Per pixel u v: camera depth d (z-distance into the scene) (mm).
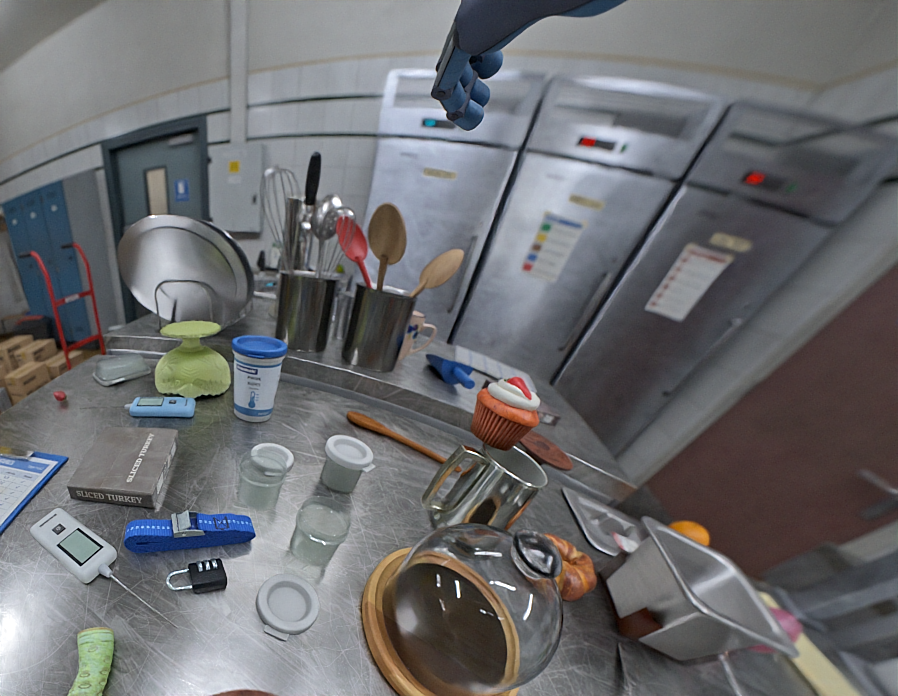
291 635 285
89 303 2886
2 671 291
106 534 383
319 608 287
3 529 406
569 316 834
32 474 466
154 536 339
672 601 147
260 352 399
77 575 334
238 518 348
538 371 1106
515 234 773
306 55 871
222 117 1369
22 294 3624
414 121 678
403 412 513
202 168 1743
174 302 666
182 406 518
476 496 270
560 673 202
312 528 358
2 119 1796
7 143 2003
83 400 614
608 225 504
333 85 949
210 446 471
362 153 1196
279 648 279
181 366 533
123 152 1889
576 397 1030
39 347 2109
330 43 772
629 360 738
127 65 1228
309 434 475
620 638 199
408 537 335
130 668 284
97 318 1793
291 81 1022
